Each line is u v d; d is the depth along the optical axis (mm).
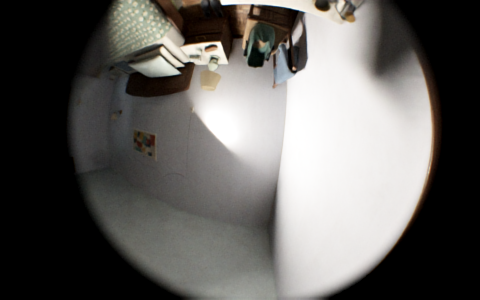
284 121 1160
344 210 217
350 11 136
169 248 476
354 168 237
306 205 452
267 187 1124
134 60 751
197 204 1115
